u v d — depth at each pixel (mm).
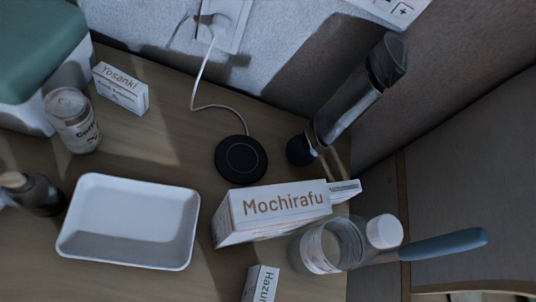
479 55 403
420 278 470
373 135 621
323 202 337
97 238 359
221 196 449
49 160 377
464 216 426
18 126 358
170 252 387
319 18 401
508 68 413
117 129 432
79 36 368
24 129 363
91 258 333
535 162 349
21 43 313
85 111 329
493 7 342
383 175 662
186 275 385
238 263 417
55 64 341
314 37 429
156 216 400
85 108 329
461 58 414
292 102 566
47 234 342
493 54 397
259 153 495
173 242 394
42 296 319
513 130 387
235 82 542
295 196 326
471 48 396
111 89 417
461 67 428
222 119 509
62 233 333
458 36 384
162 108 475
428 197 512
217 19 403
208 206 435
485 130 433
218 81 547
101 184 387
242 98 544
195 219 401
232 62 499
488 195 397
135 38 480
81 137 350
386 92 505
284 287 427
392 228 287
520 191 354
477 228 329
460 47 398
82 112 322
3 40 309
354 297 624
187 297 374
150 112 464
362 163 732
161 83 494
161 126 461
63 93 323
